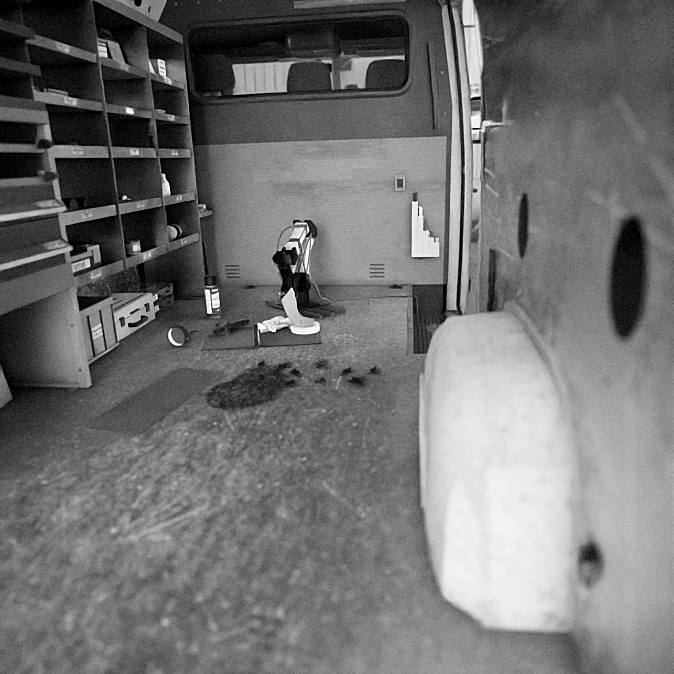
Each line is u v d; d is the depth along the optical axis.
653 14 0.579
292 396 1.833
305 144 3.218
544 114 1.073
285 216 3.355
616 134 0.703
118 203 2.226
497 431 0.930
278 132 3.228
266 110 3.200
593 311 0.802
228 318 2.779
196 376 2.026
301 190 3.298
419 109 3.098
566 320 0.940
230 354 2.254
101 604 0.977
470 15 9.749
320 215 3.327
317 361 2.145
